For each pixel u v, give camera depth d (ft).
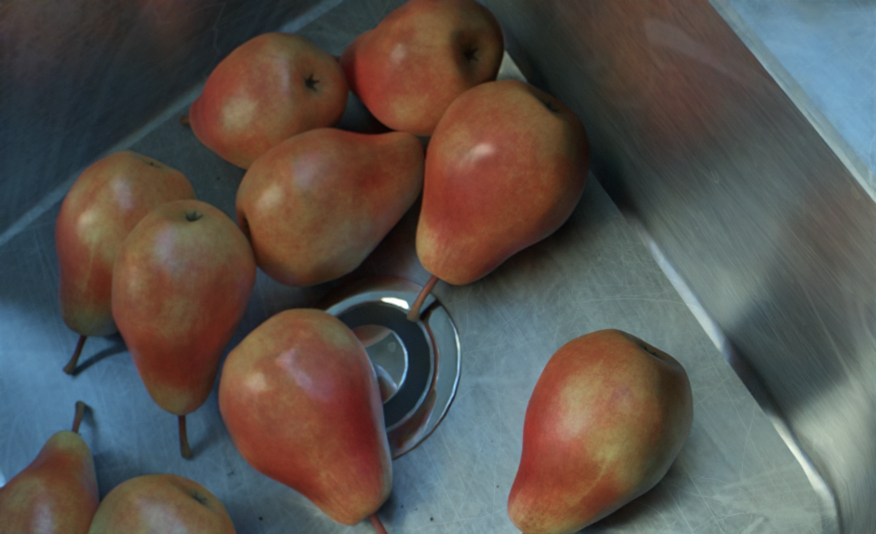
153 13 1.522
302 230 1.426
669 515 1.519
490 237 1.509
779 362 1.409
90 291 1.445
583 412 1.311
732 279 1.377
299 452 1.385
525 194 1.464
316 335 1.390
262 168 1.408
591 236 1.631
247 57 1.453
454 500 1.522
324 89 1.531
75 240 1.397
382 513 1.516
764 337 1.403
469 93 1.461
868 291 0.986
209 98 1.469
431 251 1.516
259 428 1.362
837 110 0.868
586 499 1.363
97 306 1.469
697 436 1.550
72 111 1.555
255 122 1.461
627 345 1.360
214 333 1.410
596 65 1.355
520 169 1.441
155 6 1.514
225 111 1.459
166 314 1.329
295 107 1.480
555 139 1.455
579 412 1.312
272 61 1.459
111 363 1.574
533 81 1.700
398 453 1.534
